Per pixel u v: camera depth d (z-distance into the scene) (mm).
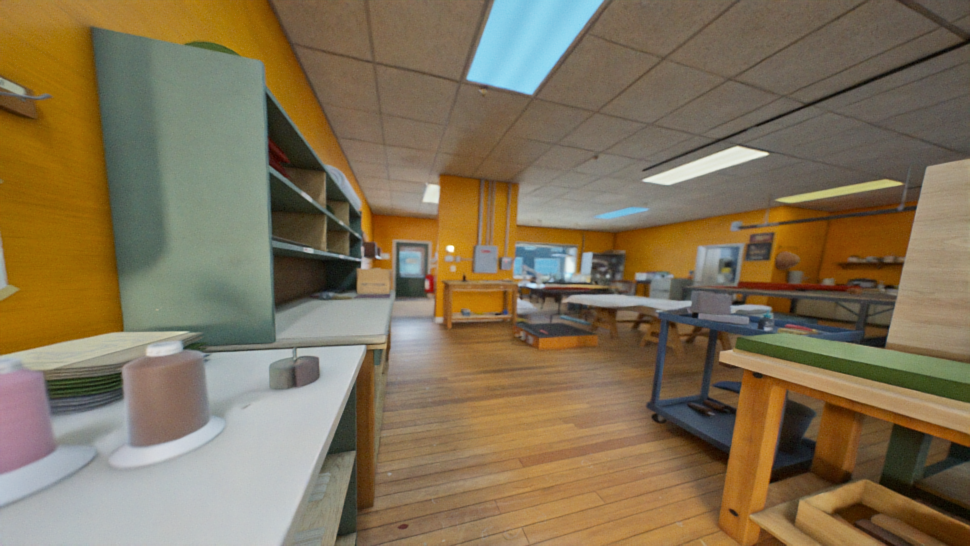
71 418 362
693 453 1241
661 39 1536
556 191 4517
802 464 1056
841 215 3648
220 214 691
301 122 1841
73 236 563
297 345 780
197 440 313
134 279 660
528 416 1522
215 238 694
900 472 907
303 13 1431
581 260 8657
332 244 1889
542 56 1681
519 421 1469
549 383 1974
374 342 840
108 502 238
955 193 808
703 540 836
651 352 2813
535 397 1751
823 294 3227
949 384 509
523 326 3307
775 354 738
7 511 227
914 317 870
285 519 226
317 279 2215
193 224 678
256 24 1258
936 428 525
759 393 783
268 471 278
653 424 1472
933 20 1390
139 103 624
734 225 4797
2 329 464
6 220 467
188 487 256
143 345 476
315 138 2146
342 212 1882
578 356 2621
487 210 4069
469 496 976
